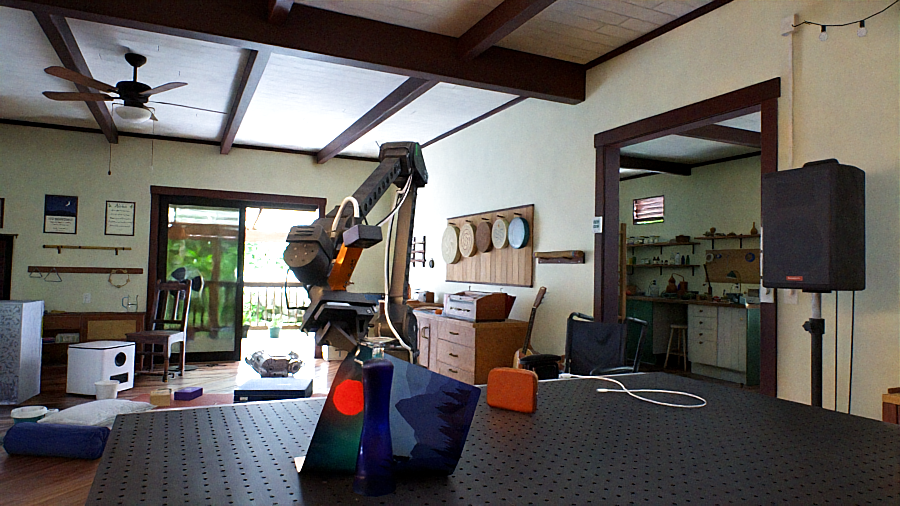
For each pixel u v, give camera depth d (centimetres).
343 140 649.1
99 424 398.8
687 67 339.9
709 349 694.6
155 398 489.4
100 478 81.7
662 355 836.4
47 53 429.2
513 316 506.4
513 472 87.9
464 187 603.9
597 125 412.4
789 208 226.4
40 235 644.4
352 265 88.4
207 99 539.6
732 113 314.6
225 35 321.1
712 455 98.4
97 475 82.8
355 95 516.6
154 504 73.3
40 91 526.1
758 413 129.4
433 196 677.9
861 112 251.4
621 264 460.9
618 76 394.1
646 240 857.4
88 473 334.0
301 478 83.6
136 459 89.9
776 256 230.5
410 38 367.9
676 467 91.9
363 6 340.3
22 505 288.4
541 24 359.5
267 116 596.2
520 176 504.2
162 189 695.5
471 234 567.6
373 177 117.3
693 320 717.8
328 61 356.4
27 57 438.7
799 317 273.2
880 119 244.4
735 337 662.8
